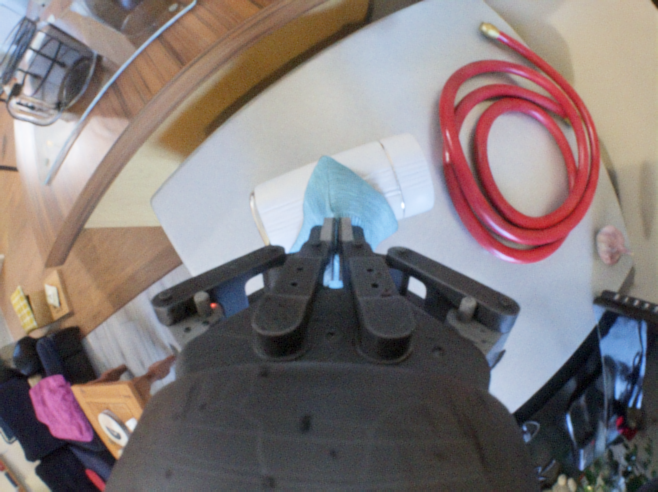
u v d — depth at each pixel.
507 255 0.233
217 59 0.202
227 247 0.265
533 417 0.314
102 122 0.191
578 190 0.207
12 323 1.378
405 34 0.231
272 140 0.253
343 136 0.248
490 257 0.250
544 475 0.328
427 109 0.240
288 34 0.283
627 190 0.231
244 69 0.301
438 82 0.236
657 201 0.168
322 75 0.243
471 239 0.249
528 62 0.220
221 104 0.339
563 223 0.217
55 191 0.202
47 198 0.204
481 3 0.214
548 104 0.210
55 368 0.901
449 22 0.224
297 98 0.247
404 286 0.107
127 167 0.295
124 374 1.250
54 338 0.995
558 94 0.192
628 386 0.175
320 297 0.081
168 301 0.075
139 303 1.188
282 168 0.255
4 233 1.281
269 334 0.054
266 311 0.061
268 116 0.250
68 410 0.835
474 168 0.242
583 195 0.209
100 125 0.191
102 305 1.213
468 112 0.225
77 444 0.948
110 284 1.194
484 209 0.221
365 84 0.241
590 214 0.233
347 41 0.237
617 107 0.171
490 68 0.216
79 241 1.189
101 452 0.960
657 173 0.149
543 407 0.312
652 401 0.111
